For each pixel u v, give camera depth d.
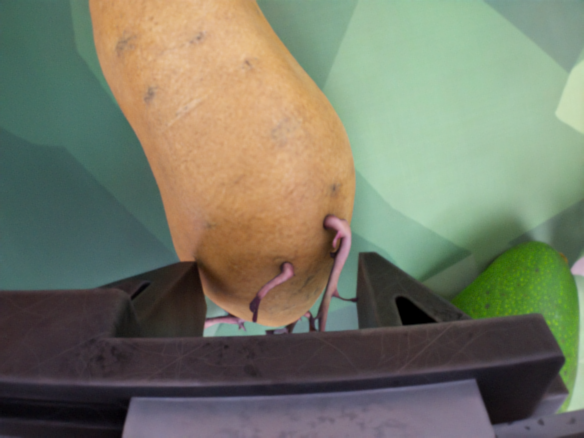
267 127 0.089
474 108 0.139
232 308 0.116
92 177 0.139
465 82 0.136
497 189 0.150
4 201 0.139
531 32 0.131
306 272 0.105
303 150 0.091
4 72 0.125
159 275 0.092
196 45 0.086
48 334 0.053
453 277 0.161
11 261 0.147
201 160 0.091
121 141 0.136
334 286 0.102
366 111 0.138
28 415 0.053
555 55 0.134
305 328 0.164
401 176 0.146
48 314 0.055
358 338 0.051
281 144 0.090
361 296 0.104
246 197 0.092
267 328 0.163
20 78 0.126
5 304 0.057
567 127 0.143
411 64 0.133
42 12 0.119
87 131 0.134
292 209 0.093
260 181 0.091
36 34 0.122
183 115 0.089
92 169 0.138
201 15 0.085
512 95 0.138
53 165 0.136
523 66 0.135
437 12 0.128
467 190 0.149
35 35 0.122
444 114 0.140
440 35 0.131
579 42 0.133
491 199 0.151
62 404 0.055
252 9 0.096
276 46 0.096
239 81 0.088
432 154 0.144
